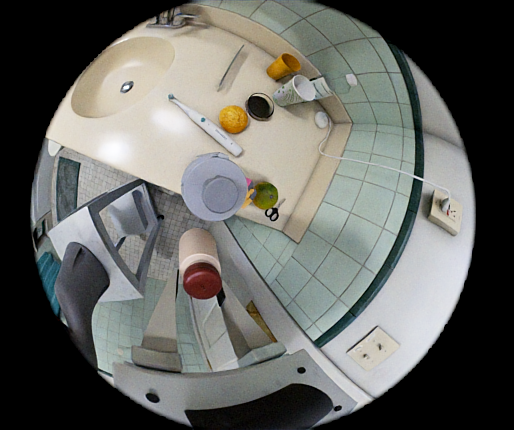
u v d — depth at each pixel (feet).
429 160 0.380
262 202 1.157
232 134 0.995
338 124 1.348
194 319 3.052
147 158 0.765
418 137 0.433
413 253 0.489
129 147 0.652
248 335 0.255
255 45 0.604
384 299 0.565
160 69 0.616
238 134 1.015
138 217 2.193
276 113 1.064
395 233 0.665
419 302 0.267
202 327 2.629
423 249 0.411
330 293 0.960
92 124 0.339
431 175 0.382
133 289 1.045
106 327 1.008
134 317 2.011
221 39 0.461
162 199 3.208
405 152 0.618
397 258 0.588
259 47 0.626
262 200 1.146
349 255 0.961
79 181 1.507
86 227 0.598
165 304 0.239
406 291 0.427
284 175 1.379
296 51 0.556
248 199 1.018
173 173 0.911
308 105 1.155
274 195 1.163
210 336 2.273
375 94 0.549
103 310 1.342
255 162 1.185
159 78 0.693
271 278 1.581
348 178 1.166
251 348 0.214
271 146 1.187
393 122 0.662
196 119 0.769
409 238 0.556
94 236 0.673
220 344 1.851
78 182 1.487
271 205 1.189
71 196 1.367
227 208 0.398
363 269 0.811
